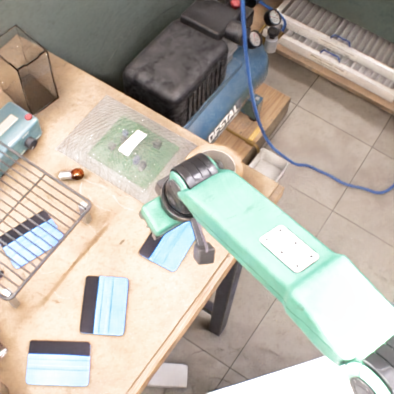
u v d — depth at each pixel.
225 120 1.814
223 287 1.465
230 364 1.777
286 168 2.125
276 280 0.600
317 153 2.162
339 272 0.584
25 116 1.071
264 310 1.865
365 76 2.093
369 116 2.257
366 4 1.900
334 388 1.043
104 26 1.559
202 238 0.819
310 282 0.578
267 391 1.037
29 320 0.952
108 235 1.033
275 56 2.385
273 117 2.108
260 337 1.822
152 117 1.159
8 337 0.936
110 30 1.597
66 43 1.450
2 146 1.043
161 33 1.600
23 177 1.082
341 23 2.190
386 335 0.544
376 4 1.876
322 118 2.241
